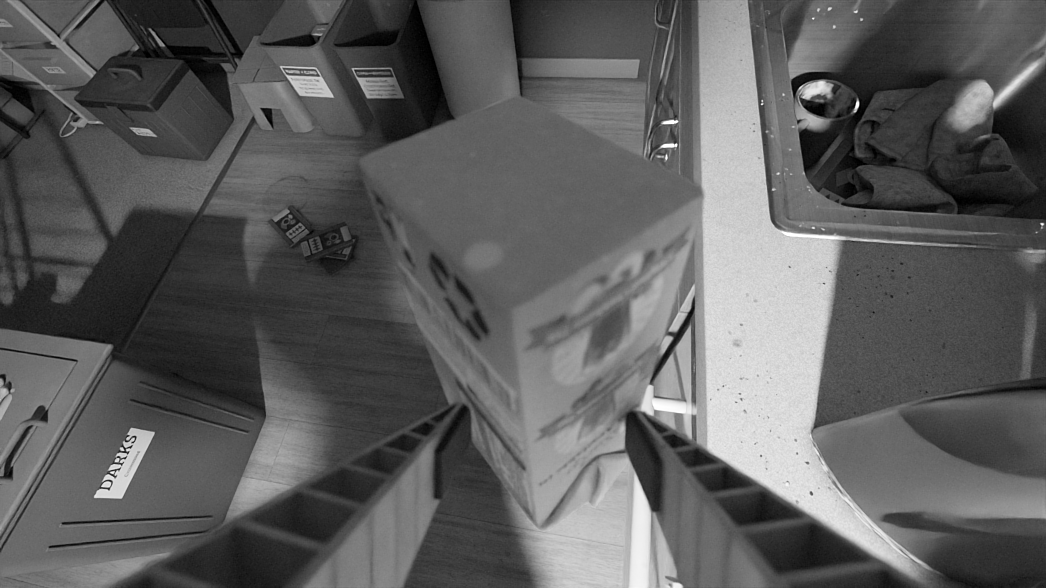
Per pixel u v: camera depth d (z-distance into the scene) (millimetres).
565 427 91
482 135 85
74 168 1974
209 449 1156
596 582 1086
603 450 123
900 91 661
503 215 68
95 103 1694
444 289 74
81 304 1631
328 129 1861
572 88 1872
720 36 569
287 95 1794
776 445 349
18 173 1999
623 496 1164
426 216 69
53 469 806
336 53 1600
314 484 66
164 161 1933
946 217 419
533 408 76
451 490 1214
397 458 79
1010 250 400
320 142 1885
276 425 1348
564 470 110
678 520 75
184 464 1085
